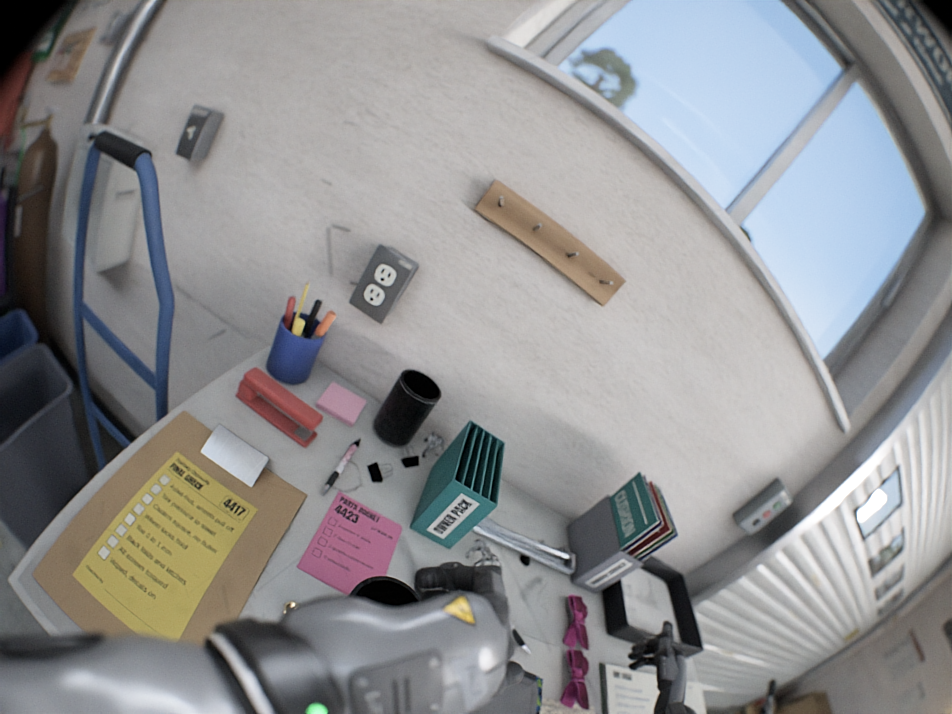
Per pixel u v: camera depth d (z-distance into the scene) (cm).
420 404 55.4
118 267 51.9
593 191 44.3
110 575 18.5
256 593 30.1
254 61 29.4
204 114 31.4
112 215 36.7
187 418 36.5
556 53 40.8
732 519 77.3
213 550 29.3
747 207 50.3
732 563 78.9
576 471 73.0
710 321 52.8
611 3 30.8
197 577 26.1
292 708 6.5
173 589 23.3
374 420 60.5
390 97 37.3
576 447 69.7
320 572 37.0
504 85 35.8
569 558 64.9
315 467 47.3
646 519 56.8
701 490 72.9
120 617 17.0
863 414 56.1
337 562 39.5
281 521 37.9
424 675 11.2
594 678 49.0
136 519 24.2
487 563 55.3
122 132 27.3
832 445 62.1
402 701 10.4
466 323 58.3
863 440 56.8
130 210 41.3
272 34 26.2
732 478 70.3
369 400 65.6
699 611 93.5
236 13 19.9
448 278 54.3
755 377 56.8
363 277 50.4
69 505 18.0
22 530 29.1
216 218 48.0
